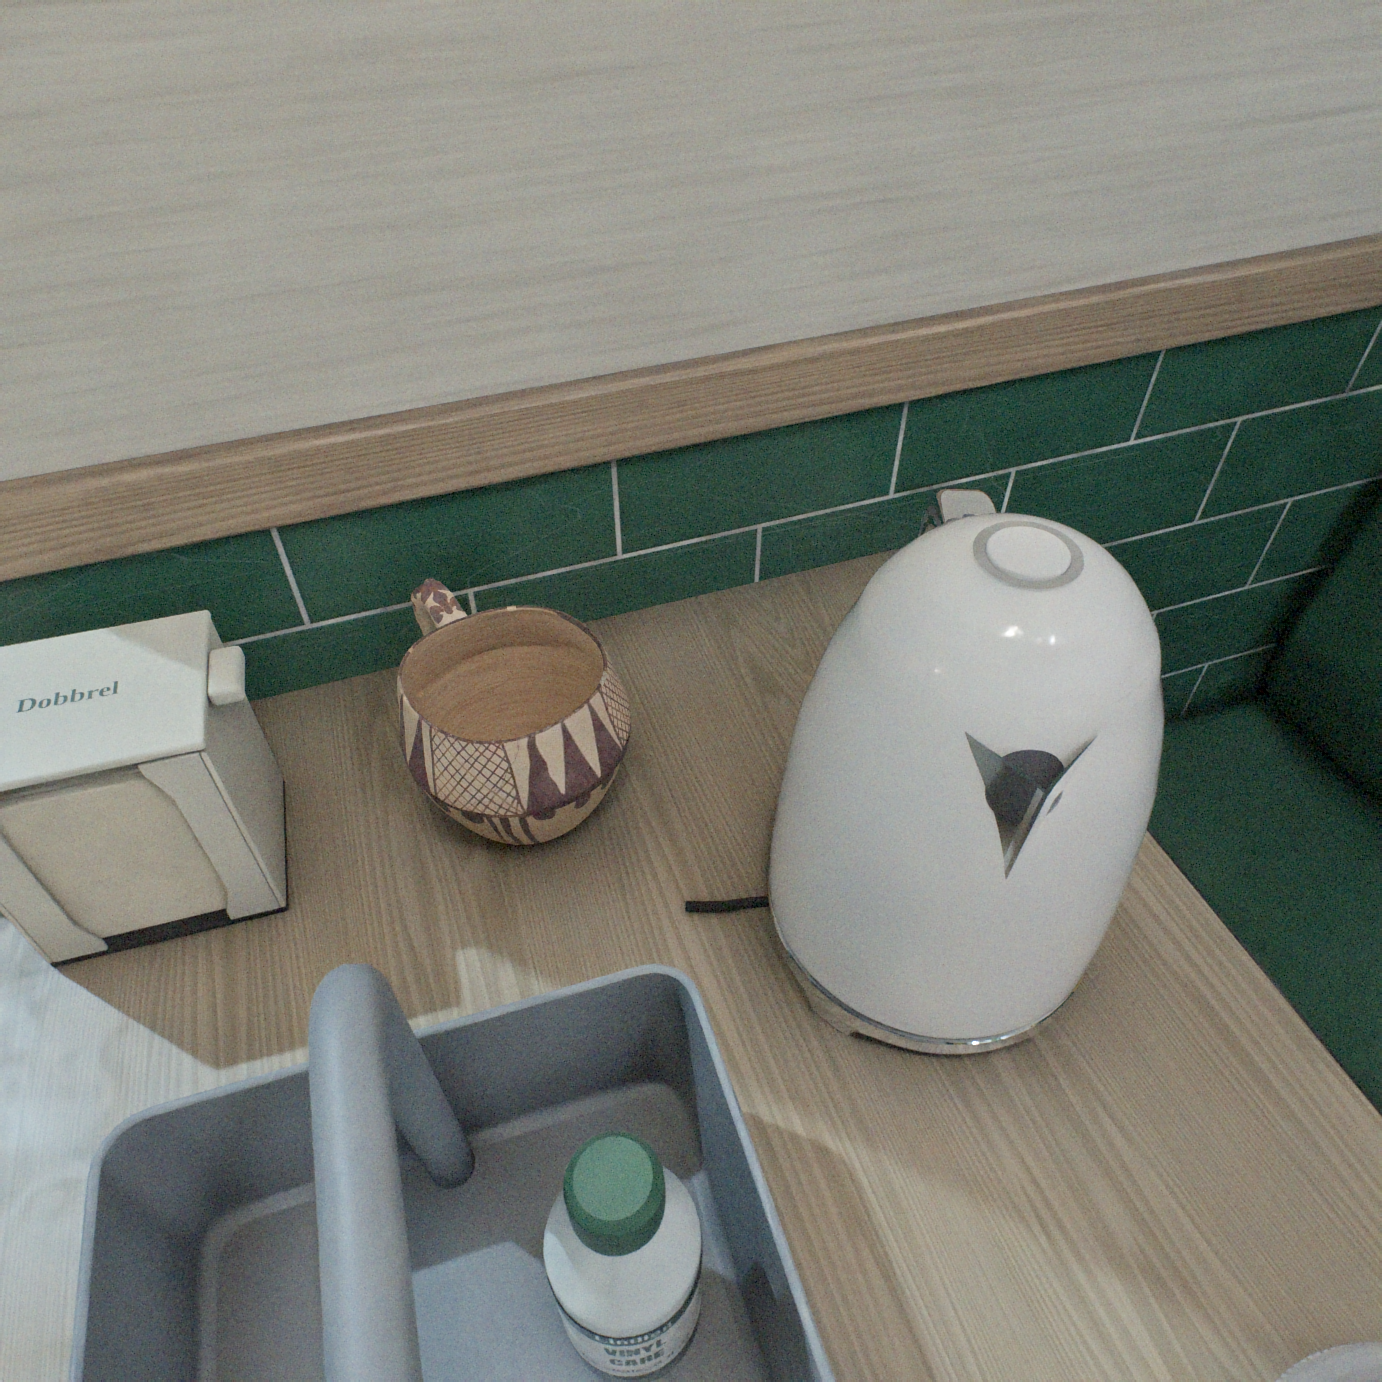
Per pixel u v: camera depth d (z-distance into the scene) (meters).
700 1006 0.412
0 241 0.451
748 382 0.609
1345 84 0.630
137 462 0.529
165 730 0.458
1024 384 0.697
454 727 0.584
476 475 0.590
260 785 0.547
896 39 0.521
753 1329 0.409
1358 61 0.622
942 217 0.598
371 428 0.552
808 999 0.515
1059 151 0.595
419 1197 0.447
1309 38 0.600
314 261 0.499
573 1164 0.314
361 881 0.564
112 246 0.467
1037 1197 0.451
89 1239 0.354
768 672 0.676
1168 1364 0.408
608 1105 0.474
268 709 0.654
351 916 0.549
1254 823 0.948
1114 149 0.606
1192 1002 0.514
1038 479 0.766
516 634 0.572
